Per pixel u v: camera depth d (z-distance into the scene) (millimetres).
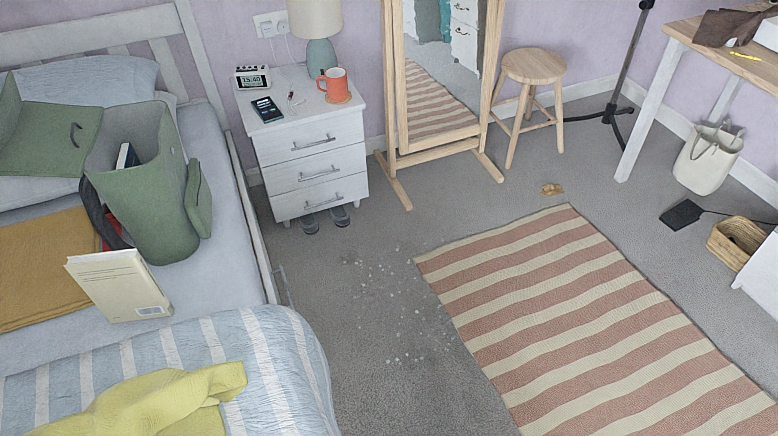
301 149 1836
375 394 1629
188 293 1258
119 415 909
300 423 961
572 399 1589
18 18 1579
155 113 1291
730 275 1912
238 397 1001
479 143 2380
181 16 1689
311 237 2121
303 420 967
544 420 1544
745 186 2250
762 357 1674
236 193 1592
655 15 2463
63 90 1439
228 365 1006
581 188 2277
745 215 2127
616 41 2610
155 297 1155
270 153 1797
